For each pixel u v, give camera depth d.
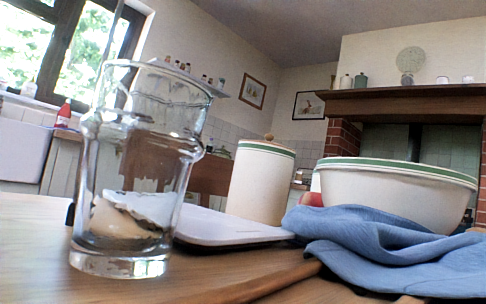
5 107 1.305
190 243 0.221
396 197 0.354
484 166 1.583
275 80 3.288
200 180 0.592
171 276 0.158
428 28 1.989
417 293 0.168
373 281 0.207
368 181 0.371
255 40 2.803
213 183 0.619
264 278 0.157
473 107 1.653
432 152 2.203
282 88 3.326
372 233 0.260
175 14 2.146
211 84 2.467
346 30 2.357
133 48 2.027
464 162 2.041
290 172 0.520
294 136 3.067
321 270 0.227
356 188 0.383
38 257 0.130
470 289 0.166
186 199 1.743
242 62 2.831
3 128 0.941
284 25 2.451
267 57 3.141
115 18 0.220
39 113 1.437
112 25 0.220
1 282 0.099
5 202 0.223
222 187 0.640
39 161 1.051
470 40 1.788
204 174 0.599
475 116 1.668
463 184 0.350
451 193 0.353
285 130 3.158
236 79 2.784
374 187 0.366
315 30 2.448
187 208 0.374
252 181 0.481
